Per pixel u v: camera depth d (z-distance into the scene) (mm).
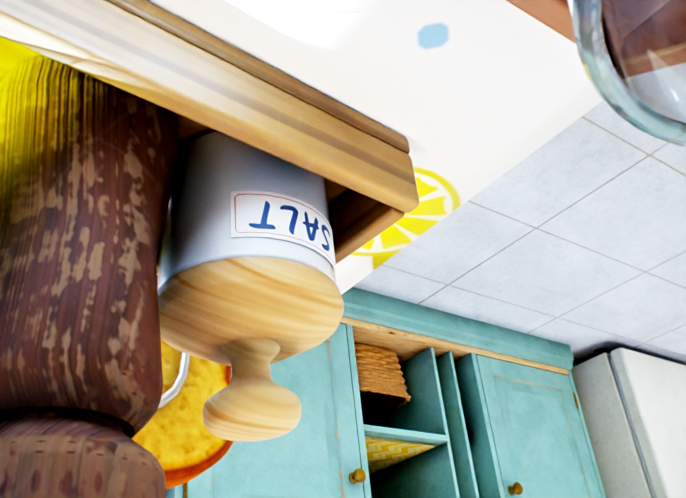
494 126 247
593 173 1596
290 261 198
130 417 160
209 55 194
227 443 302
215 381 315
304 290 199
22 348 146
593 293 2144
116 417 157
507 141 255
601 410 2441
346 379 1800
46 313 152
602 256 1944
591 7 183
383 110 235
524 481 2032
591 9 182
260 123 195
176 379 297
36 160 173
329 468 1640
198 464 287
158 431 283
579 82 232
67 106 179
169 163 200
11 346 146
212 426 195
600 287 2113
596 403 2463
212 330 201
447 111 238
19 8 157
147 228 184
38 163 173
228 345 206
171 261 205
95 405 152
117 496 139
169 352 307
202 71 189
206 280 192
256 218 202
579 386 2536
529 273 1989
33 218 167
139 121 189
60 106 179
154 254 187
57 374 147
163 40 184
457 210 1673
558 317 2279
